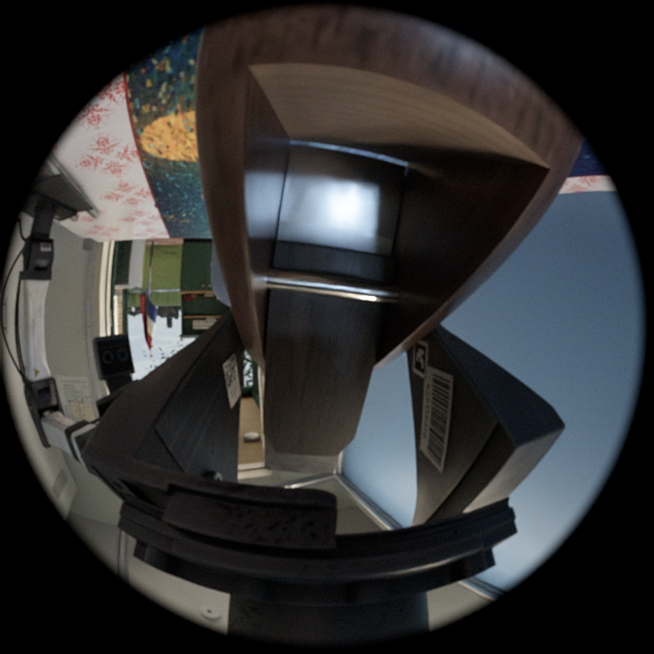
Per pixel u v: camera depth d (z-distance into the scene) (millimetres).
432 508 70
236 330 98
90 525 730
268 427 112
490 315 495
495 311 482
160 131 221
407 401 743
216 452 75
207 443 70
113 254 1105
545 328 368
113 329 1158
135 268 1862
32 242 185
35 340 225
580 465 234
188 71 126
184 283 3349
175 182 388
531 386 392
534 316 392
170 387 58
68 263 832
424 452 84
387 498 795
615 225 173
